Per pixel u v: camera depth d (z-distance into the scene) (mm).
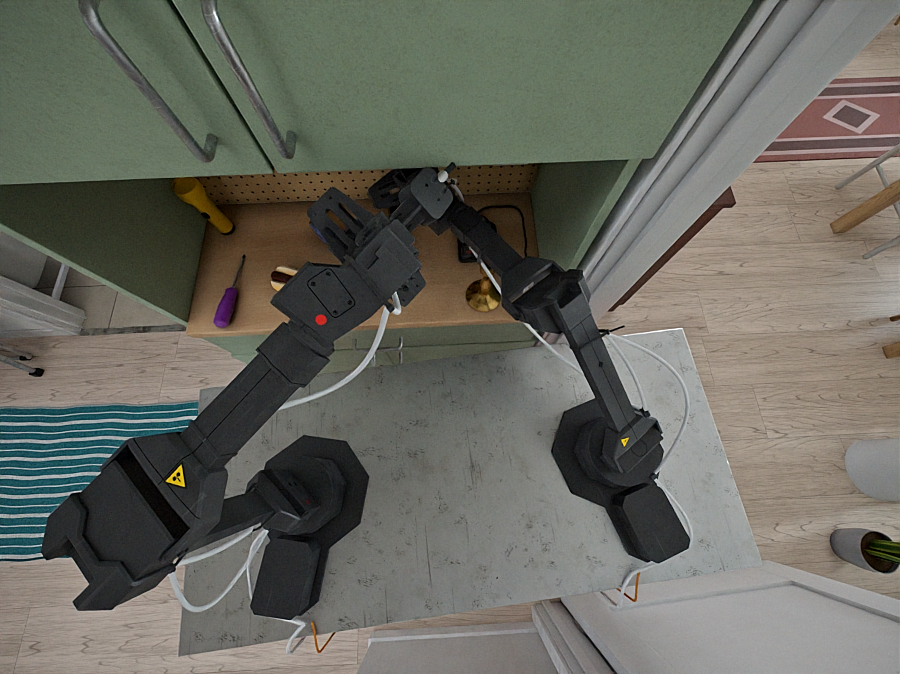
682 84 353
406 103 358
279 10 281
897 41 2465
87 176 423
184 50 304
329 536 695
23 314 1592
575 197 661
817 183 2108
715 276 1925
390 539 701
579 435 744
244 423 315
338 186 928
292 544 650
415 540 701
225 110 355
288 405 382
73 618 1459
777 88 355
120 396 1730
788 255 1964
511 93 353
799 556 1527
